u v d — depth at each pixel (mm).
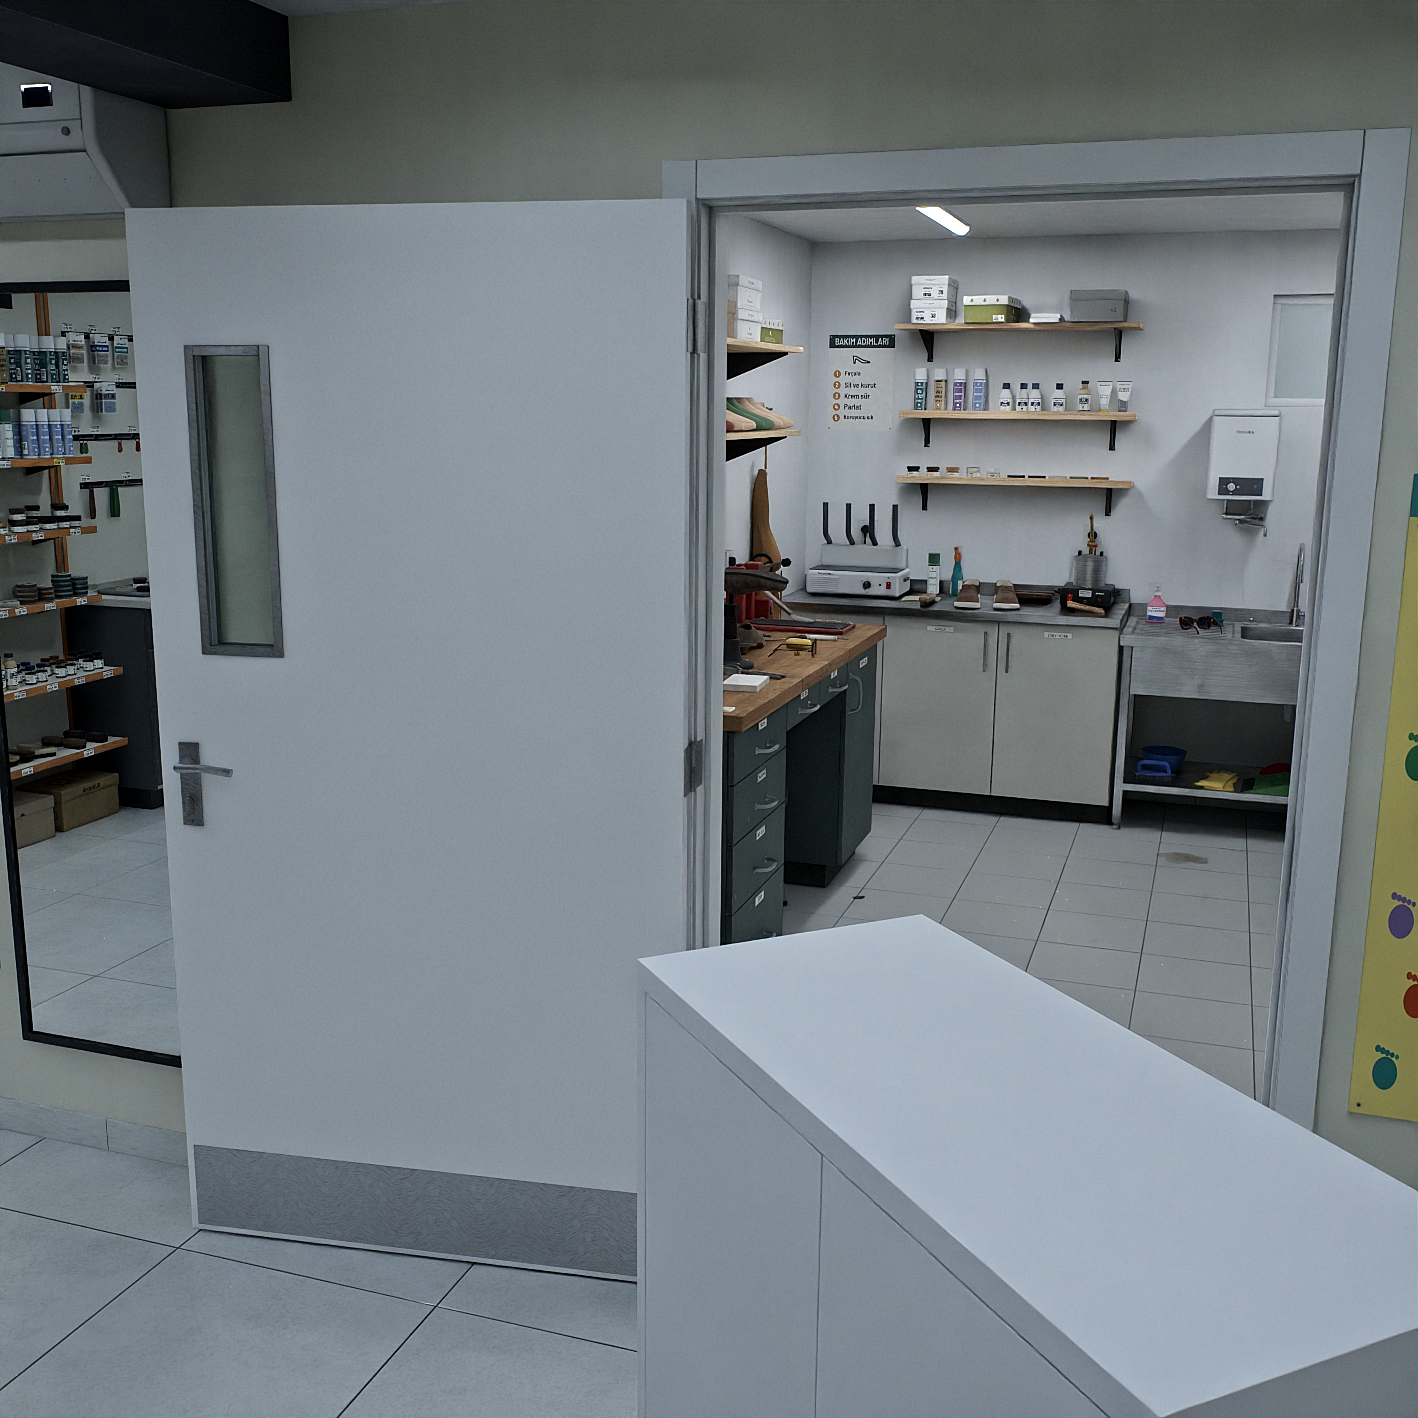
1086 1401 1051
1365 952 2483
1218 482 6059
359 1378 2685
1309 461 6184
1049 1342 1085
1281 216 5624
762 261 6009
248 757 2909
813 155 2527
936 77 2452
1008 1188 1265
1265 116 2305
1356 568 2372
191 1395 2636
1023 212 5572
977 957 1793
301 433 2756
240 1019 3029
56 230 3066
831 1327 1396
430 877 2885
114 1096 3462
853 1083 1458
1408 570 2352
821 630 5418
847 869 5640
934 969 1754
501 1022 2917
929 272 6540
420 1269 3024
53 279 3091
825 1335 1409
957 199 2519
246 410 2999
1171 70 2336
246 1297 2924
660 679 2717
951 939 1853
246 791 2924
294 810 2912
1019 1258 1162
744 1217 1556
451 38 2711
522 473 2691
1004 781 6326
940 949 1818
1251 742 6470
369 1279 2988
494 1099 2953
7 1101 3563
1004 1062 1508
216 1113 3085
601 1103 2910
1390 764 2415
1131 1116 1395
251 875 2959
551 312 2623
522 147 2706
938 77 2450
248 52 2703
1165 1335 1067
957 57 2435
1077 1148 1334
